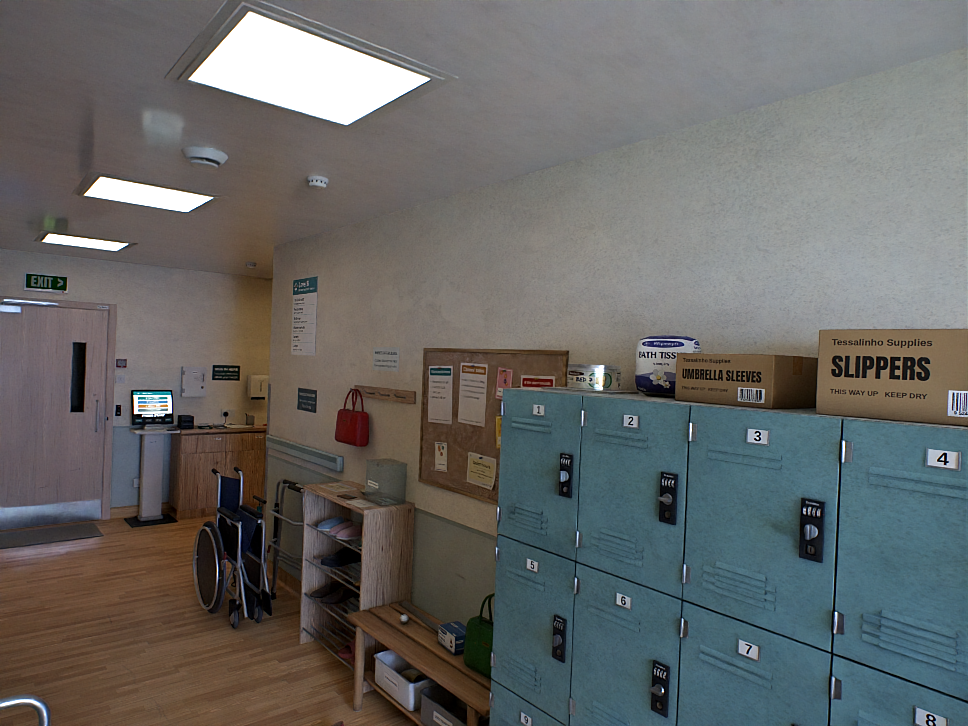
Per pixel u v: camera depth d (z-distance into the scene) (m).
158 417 6.575
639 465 1.833
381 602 3.408
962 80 1.644
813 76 1.836
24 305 6.025
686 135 2.265
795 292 1.957
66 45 1.828
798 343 1.946
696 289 2.219
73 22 1.696
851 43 1.645
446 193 3.299
